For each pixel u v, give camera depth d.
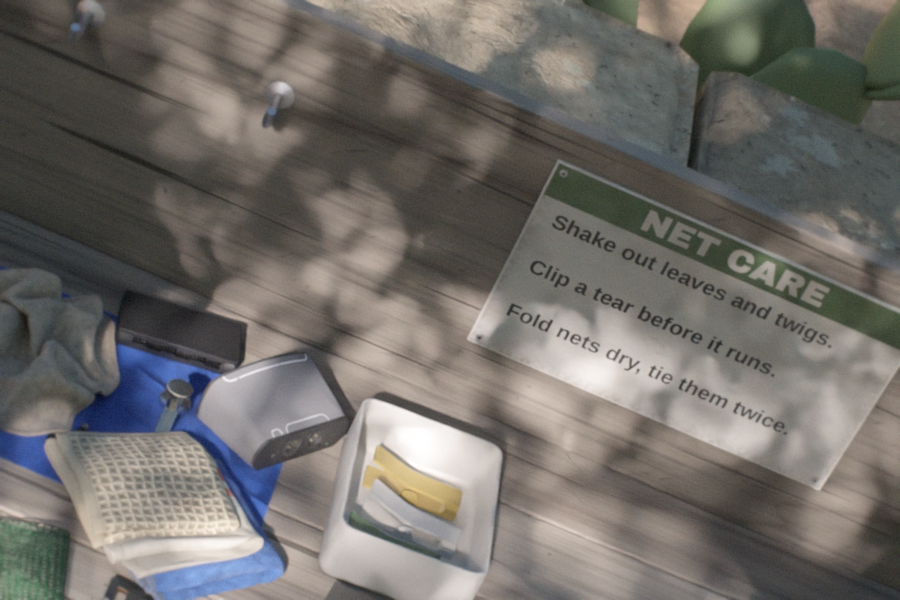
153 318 2.026
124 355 2.005
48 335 1.973
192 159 2.034
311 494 1.964
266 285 2.093
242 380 1.962
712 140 2.307
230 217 2.060
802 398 2.068
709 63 4.496
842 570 2.163
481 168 1.996
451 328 2.088
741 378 2.066
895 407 2.062
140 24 1.971
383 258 2.059
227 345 2.037
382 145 1.999
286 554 1.896
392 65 1.956
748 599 2.078
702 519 2.141
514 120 1.967
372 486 1.950
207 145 2.025
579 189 1.989
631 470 2.141
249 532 1.851
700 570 2.083
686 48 4.501
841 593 2.136
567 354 2.080
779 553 2.146
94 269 2.080
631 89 2.297
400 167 2.008
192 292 2.109
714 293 2.024
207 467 1.890
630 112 2.261
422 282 2.067
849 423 2.075
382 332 2.101
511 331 2.076
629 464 2.138
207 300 2.108
